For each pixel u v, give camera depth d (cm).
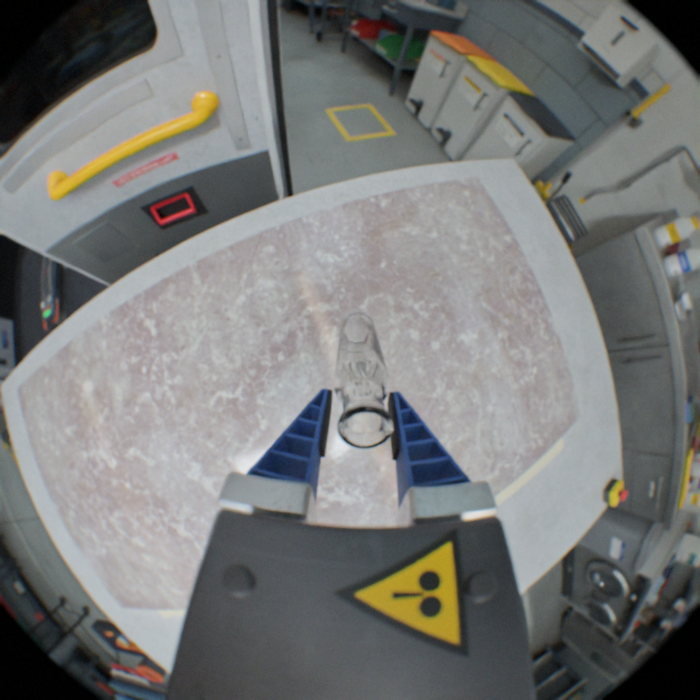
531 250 54.5
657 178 45.1
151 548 33.9
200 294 42.7
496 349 49.0
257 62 23.6
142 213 46.2
